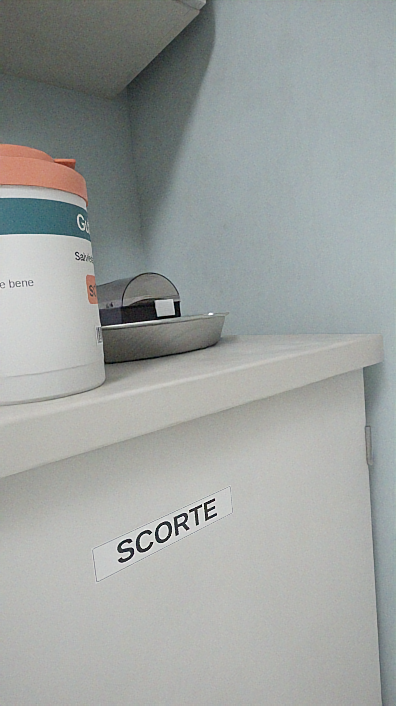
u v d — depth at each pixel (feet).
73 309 0.976
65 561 0.968
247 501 1.329
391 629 1.954
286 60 1.973
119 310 1.830
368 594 1.791
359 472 1.727
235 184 2.342
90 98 2.900
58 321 0.948
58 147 2.771
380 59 1.639
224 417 1.261
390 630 1.959
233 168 2.337
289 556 1.462
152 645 1.120
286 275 2.149
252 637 1.357
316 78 1.864
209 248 2.590
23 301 0.909
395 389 1.777
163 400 1.026
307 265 2.040
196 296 2.758
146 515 1.100
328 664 1.621
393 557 1.894
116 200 3.037
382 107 1.658
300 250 2.060
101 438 0.928
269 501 1.393
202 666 1.229
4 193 0.884
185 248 2.780
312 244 2.001
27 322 0.915
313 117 1.903
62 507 0.961
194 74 2.479
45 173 0.918
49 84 2.720
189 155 2.617
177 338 1.582
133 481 1.074
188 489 1.183
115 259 3.043
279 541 1.428
